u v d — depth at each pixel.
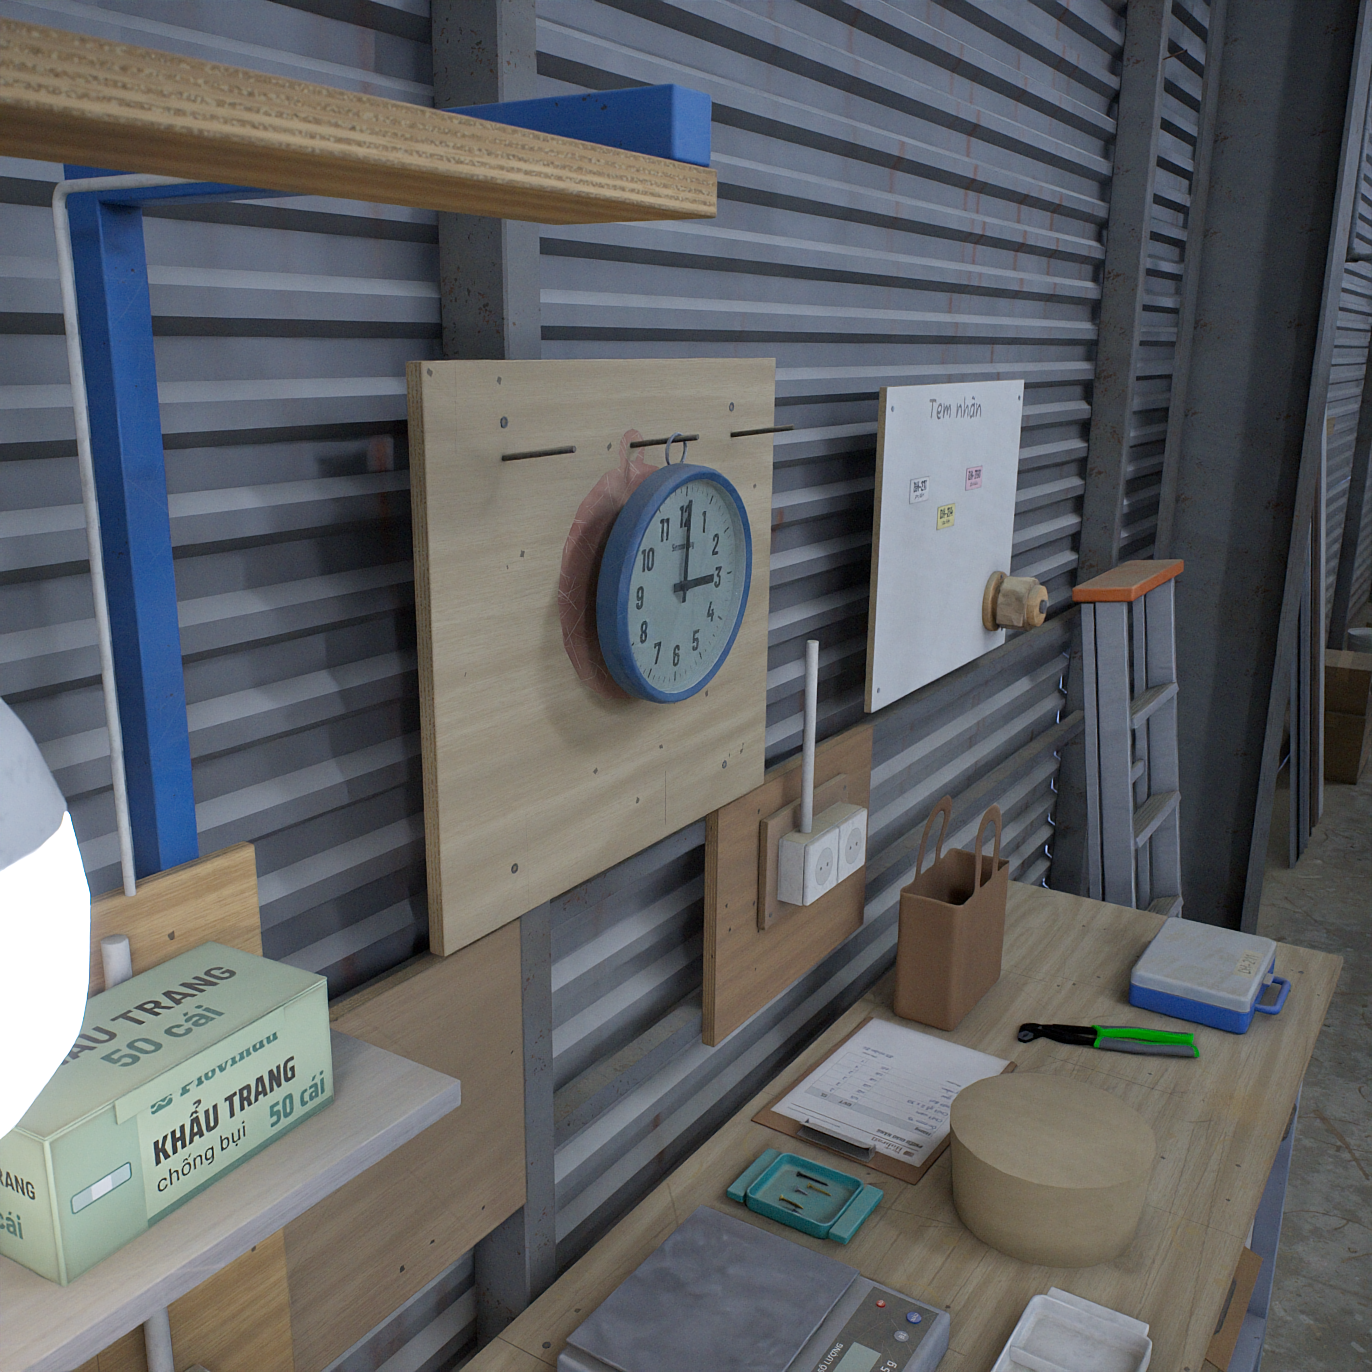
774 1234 1.472
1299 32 2.943
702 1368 1.195
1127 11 2.697
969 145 2.180
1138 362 3.229
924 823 2.461
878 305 1.978
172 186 0.714
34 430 0.879
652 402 1.273
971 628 2.197
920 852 1.936
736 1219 1.399
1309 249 3.021
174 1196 0.705
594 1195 1.652
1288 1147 2.204
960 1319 1.347
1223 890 3.435
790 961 1.823
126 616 0.819
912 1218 1.501
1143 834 2.805
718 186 1.542
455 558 1.071
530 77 1.120
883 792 2.222
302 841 1.166
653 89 0.544
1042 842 3.089
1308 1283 2.638
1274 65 2.982
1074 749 3.085
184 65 0.351
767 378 1.453
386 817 1.252
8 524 0.885
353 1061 0.857
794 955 1.831
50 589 0.929
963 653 2.182
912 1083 1.769
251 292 1.008
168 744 0.846
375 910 1.257
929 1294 1.382
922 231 2.057
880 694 1.915
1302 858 4.833
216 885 0.880
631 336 1.456
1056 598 2.914
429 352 1.209
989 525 2.197
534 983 1.319
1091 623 2.706
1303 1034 1.914
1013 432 2.228
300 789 1.133
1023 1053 1.853
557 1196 1.558
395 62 1.125
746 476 1.446
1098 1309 1.333
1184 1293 1.387
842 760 1.870
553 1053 1.513
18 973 0.335
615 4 1.355
